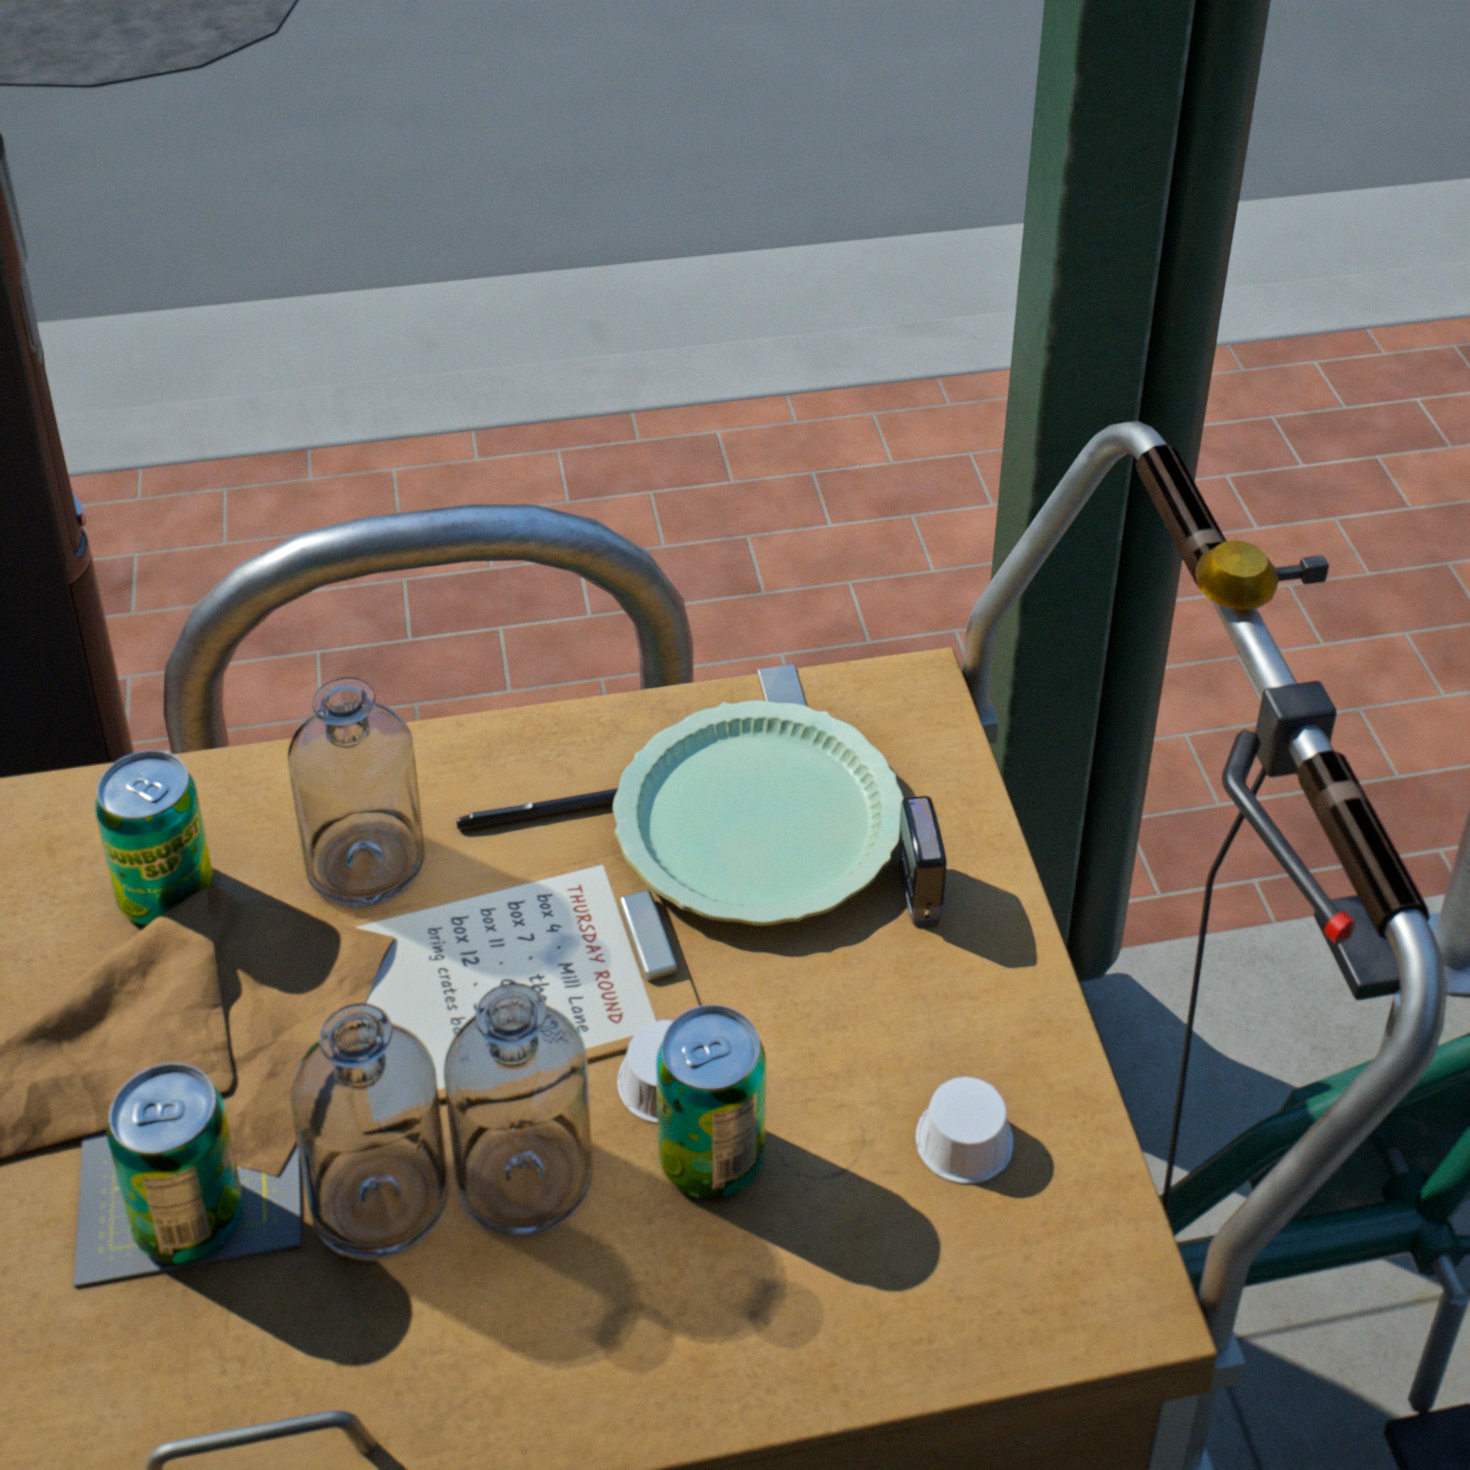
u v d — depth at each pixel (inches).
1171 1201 69.88
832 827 63.76
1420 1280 84.49
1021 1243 53.64
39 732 87.11
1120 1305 52.40
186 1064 56.31
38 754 87.55
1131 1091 91.00
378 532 70.33
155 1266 52.46
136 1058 56.53
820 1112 56.47
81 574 85.59
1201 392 73.62
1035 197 69.75
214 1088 51.82
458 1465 48.93
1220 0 64.98
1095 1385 51.03
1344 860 51.35
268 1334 51.28
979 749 66.88
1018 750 80.66
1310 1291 84.01
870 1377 50.81
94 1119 55.40
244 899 61.54
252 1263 52.70
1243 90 66.83
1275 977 95.87
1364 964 74.17
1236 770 53.83
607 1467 48.98
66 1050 56.84
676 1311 51.99
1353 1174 76.47
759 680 69.02
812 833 63.56
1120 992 95.02
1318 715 54.25
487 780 65.35
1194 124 67.49
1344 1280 84.41
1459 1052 68.56
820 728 66.36
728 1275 52.77
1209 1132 89.52
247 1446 49.15
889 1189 54.74
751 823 63.82
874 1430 50.01
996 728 70.57
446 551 70.69
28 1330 51.21
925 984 59.79
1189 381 72.95
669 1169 54.15
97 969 58.23
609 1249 53.23
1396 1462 74.31
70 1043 57.02
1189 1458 56.10
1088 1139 56.03
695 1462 49.16
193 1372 50.49
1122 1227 54.06
